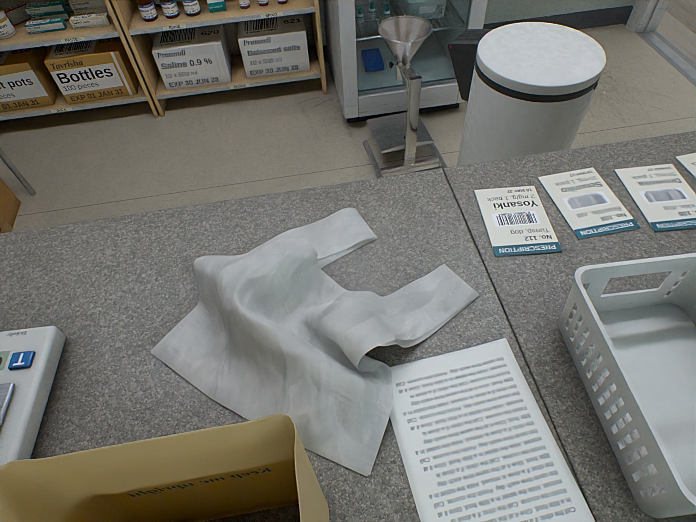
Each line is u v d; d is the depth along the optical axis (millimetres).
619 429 424
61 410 494
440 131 2202
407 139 1929
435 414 471
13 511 253
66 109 2271
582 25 2698
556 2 2569
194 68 2245
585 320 457
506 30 1371
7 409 461
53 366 507
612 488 423
